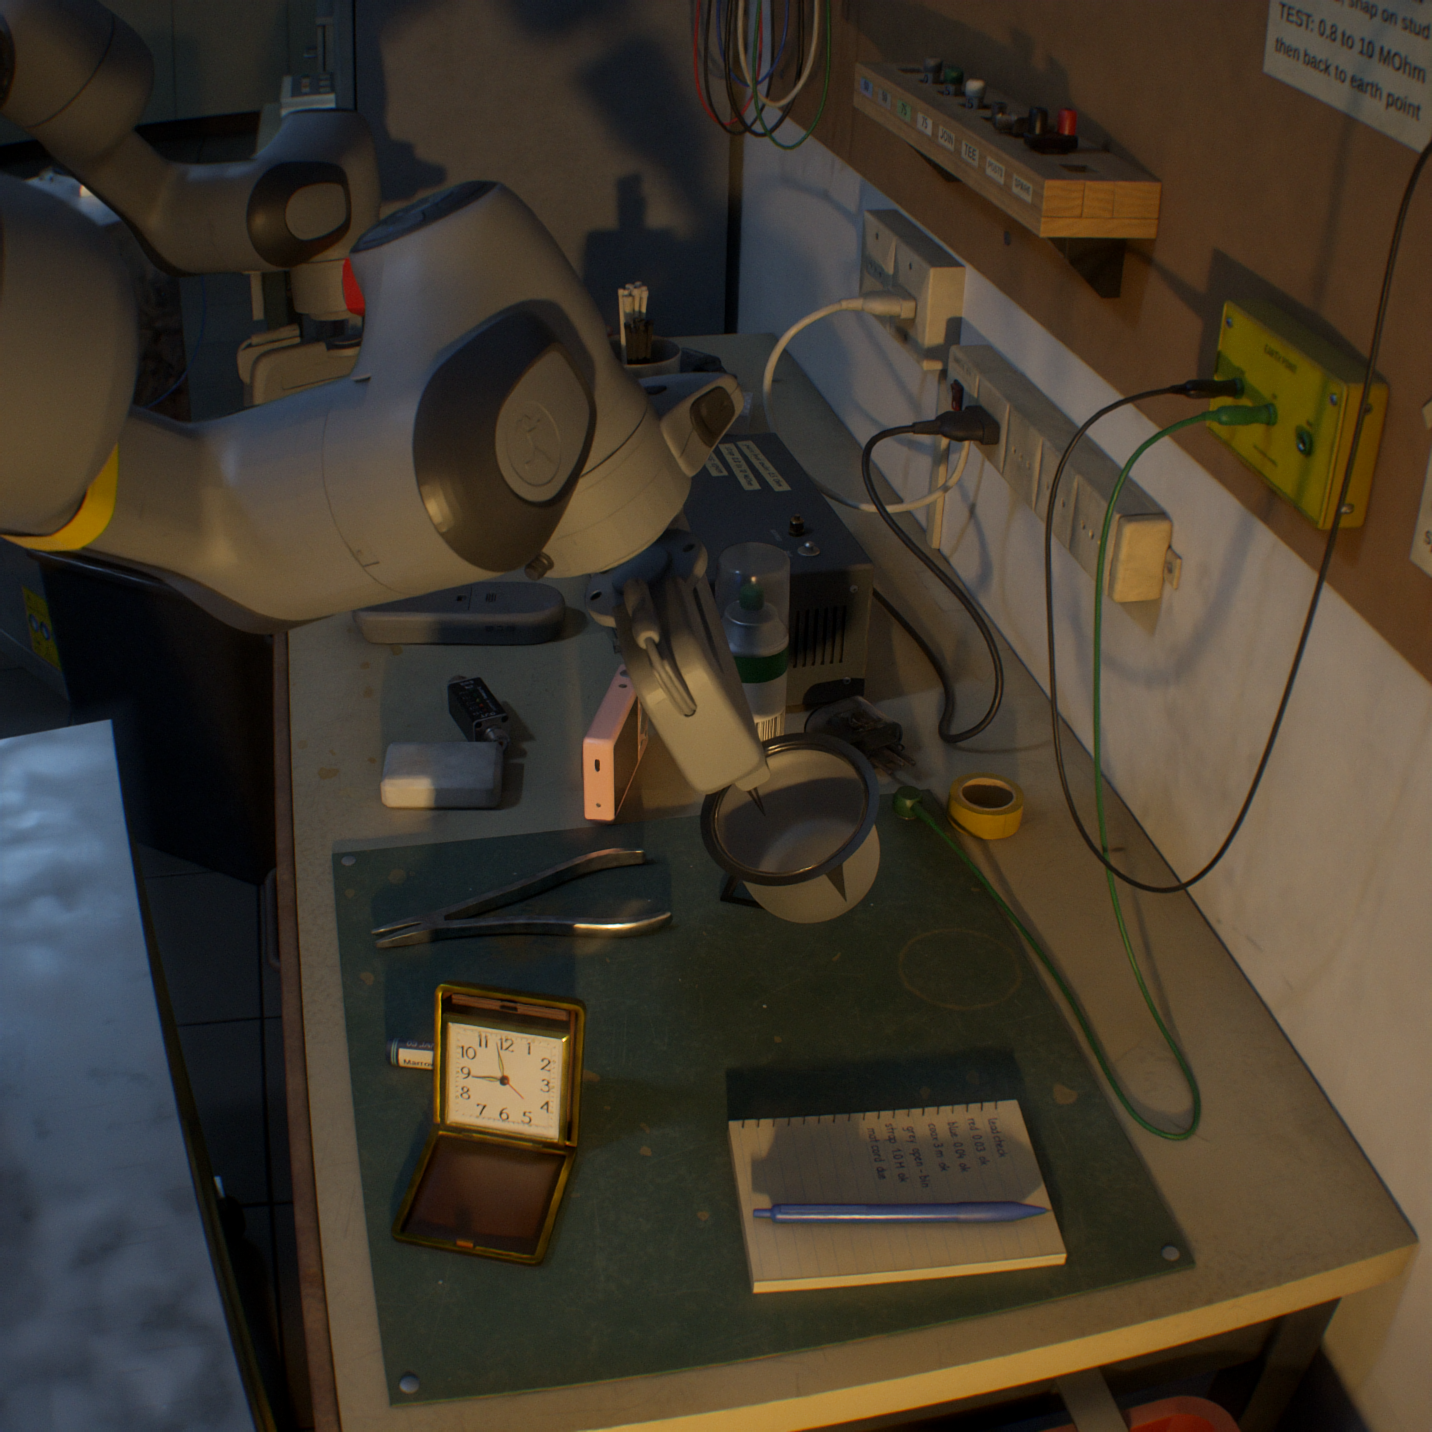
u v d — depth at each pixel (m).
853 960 0.946
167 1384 0.880
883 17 1.320
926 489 1.412
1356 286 0.732
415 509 0.630
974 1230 0.765
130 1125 1.060
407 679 1.194
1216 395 0.804
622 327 1.484
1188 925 0.980
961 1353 0.714
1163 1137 0.830
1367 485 0.742
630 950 0.948
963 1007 0.913
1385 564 0.740
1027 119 0.979
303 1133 0.818
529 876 1.003
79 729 1.468
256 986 2.234
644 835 1.041
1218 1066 0.876
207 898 2.391
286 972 0.923
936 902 0.992
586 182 1.847
